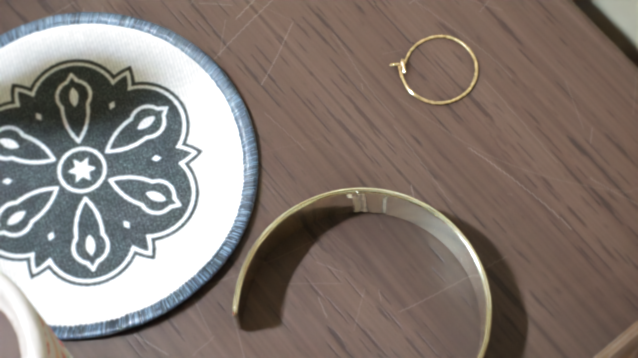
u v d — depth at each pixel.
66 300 0.372
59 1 0.402
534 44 0.396
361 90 0.392
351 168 0.385
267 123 0.389
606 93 0.391
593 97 0.391
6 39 0.396
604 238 0.377
